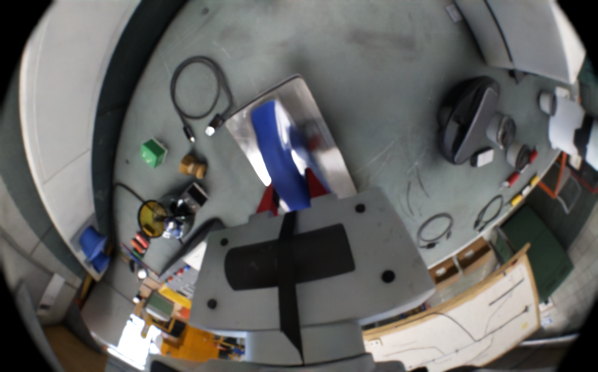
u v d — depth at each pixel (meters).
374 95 0.184
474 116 0.129
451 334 0.896
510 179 0.212
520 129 0.162
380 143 0.217
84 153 0.106
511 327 0.478
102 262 0.242
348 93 0.186
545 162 0.177
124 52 0.101
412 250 0.072
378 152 0.224
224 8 0.126
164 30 0.129
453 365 0.691
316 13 0.134
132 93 0.174
